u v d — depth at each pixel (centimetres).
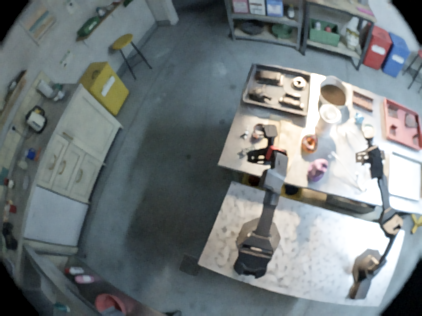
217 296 155.4
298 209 98.4
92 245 195.9
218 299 154.1
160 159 218.2
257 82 122.2
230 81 238.6
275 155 63.4
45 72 166.1
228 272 93.5
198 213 189.1
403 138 88.0
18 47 118.7
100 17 195.0
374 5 142.5
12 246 108.0
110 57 254.3
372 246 79.3
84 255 189.8
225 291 156.2
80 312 85.7
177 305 157.3
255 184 163.2
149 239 188.0
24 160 147.7
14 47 113.7
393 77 195.3
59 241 168.9
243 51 254.7
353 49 196.6
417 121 86.5
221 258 97.1
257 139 109.3
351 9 141.0
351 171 91.5
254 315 141.2
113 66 265.9
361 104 100.2
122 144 236.8
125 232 195.1
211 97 234.9
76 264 167.1
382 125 95.2
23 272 102.7
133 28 273.4
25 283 101.4
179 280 167.4
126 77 283.3
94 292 152.2
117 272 179.4
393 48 157.1
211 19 300.0
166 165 214.2
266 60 241.5
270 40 243.7
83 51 207.3
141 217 198.2
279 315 136.1
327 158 97.2
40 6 118.8
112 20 229.4
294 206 99.5
